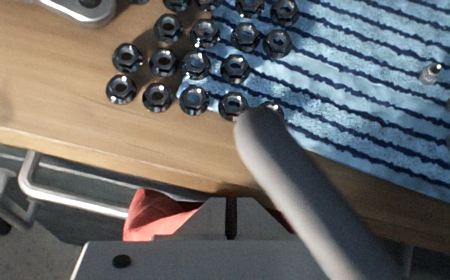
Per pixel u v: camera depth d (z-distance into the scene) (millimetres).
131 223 452
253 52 464
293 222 86
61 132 445
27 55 460
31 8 470
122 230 915
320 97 457
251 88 456
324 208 83
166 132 449
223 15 472
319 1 479
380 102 458
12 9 469
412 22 477
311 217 83
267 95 455
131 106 453
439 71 449
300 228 84
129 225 447
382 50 470
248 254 230
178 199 642
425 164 446
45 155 598
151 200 523
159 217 464
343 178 446
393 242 592
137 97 455
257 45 464
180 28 465
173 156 444
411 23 477
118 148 444
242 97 443
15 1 471
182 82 455
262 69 461
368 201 442
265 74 460
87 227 965
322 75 462
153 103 444
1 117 446
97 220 883
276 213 559
